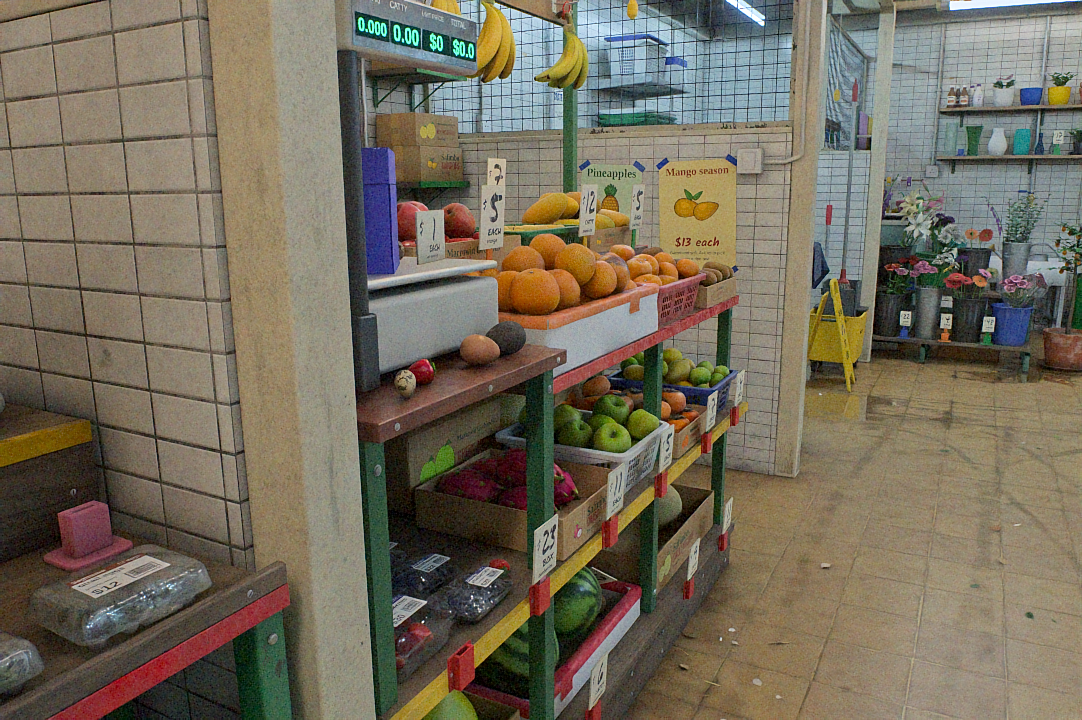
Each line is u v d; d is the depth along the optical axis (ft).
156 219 2.517
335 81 2.419
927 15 19.637
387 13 2.895
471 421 5.449
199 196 2.402
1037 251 19.697
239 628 2.308
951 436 11.677
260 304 2.411
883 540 8.293
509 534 4.461
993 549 8.042
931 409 13.086
